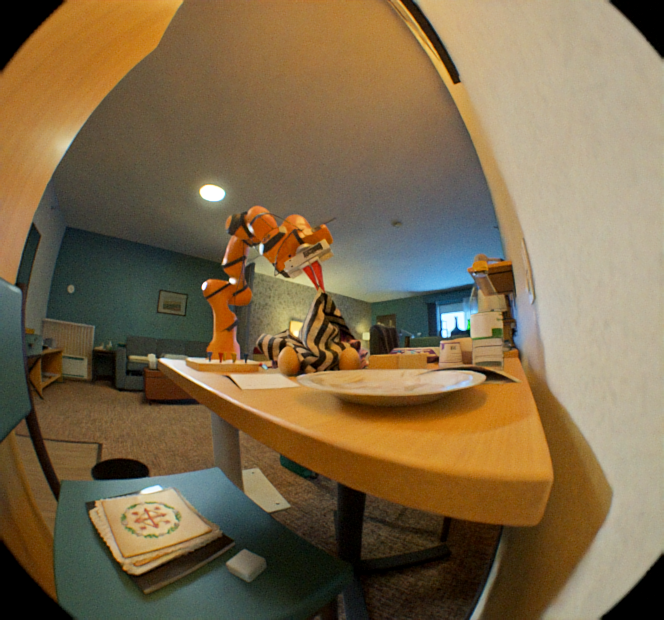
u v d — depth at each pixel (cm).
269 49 91.9
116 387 255.1
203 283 449.7
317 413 17.5
